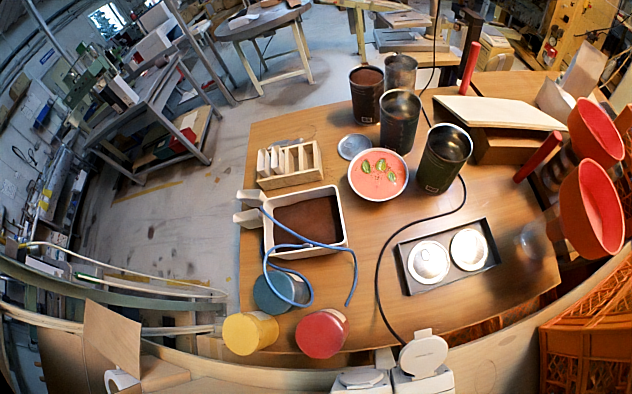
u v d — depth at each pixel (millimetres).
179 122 1837
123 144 2017
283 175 576
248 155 708
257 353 634
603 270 262
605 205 215
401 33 796
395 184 507
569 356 155
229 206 1518
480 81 692
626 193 300
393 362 351
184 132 1531
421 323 401
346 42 2297
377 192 506
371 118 635
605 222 210
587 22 665
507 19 1716
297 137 702
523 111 499
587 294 252
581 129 266
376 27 1900
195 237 1453
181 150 1587
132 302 579
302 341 338
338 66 2062
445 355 162
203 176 1712
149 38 1162
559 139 303
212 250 1380
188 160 1855
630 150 247
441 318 396
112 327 297
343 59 2114
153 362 347
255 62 2469
